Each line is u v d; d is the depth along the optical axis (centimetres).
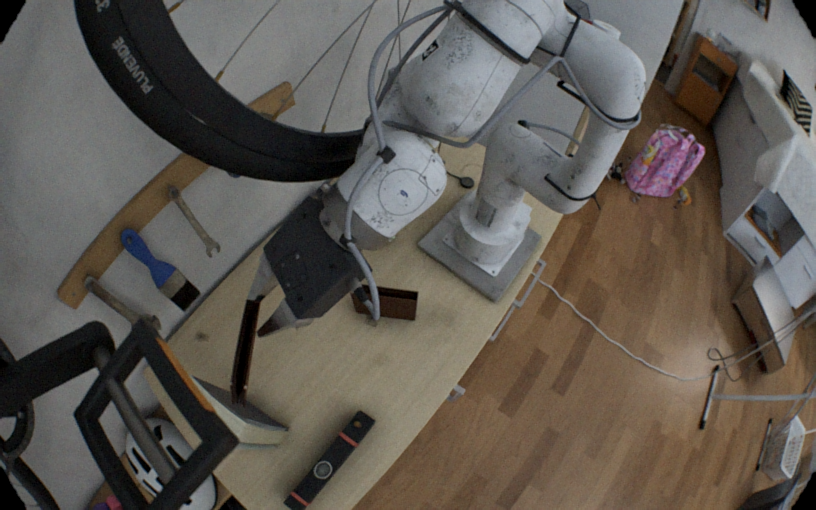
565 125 84.9
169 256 50.2
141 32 11.1
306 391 53.5
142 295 47.6
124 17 9.4
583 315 124.1
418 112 26.9
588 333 120.0
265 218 68.9
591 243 142.6
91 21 7.4
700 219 156.6
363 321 60.7
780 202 113.5
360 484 45.5
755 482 63.1
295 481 44.8
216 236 58.8
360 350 57.9
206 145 20.7
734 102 169.8
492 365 114.1
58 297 29.5
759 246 128.7
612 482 87.4
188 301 52.7
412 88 26.5
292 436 49.1
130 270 43.0
